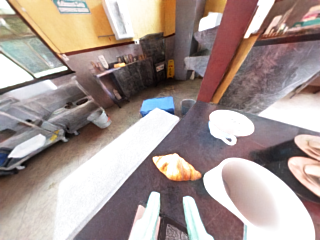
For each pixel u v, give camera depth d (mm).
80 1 1092
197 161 203
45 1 919
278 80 621
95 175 480
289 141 159
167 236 129
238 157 193
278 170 138
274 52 557
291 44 496
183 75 2393
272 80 642
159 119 748
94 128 1532
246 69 706
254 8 339
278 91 656
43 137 1305
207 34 530
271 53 568
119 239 136
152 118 779
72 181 478
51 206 737
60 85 1280
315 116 897
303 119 899
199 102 387
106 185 430
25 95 903
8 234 639
